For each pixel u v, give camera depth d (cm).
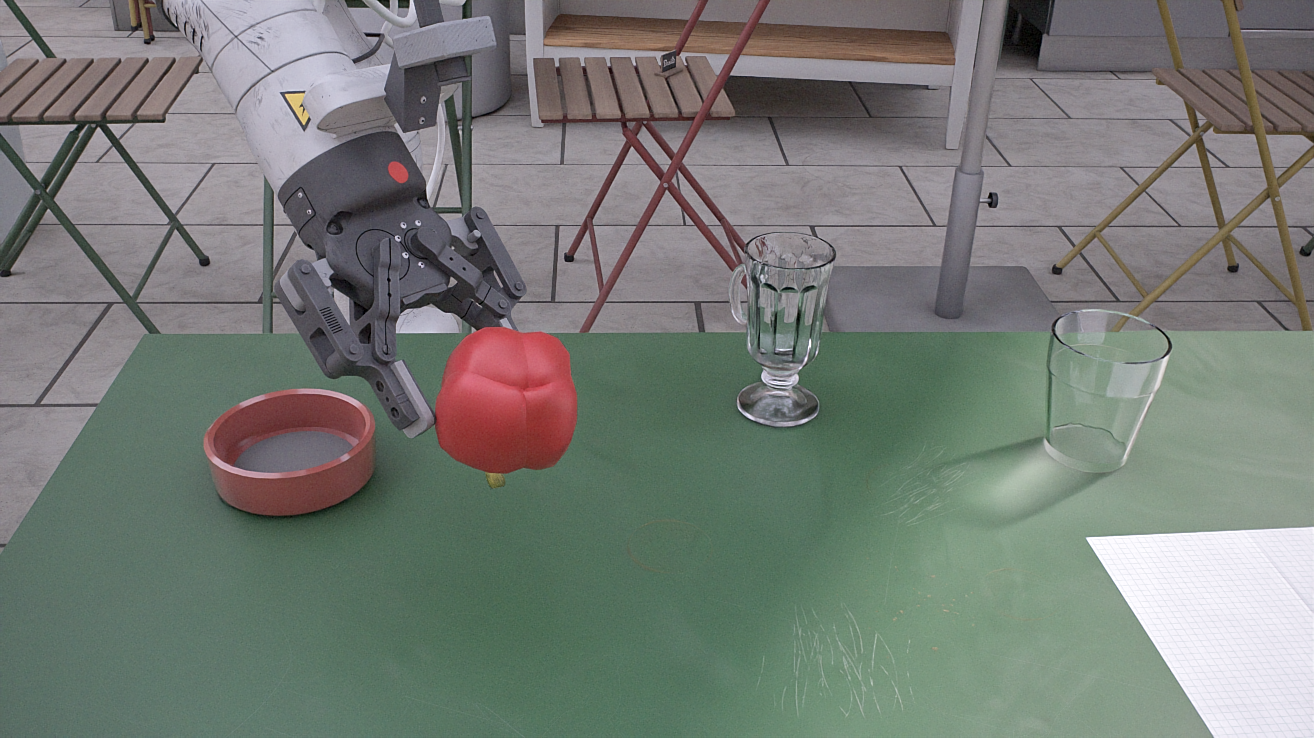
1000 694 67.2
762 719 65.2
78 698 65.5
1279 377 97.7
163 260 278.1
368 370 64.9
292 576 74.4
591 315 245.2
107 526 78.2
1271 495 83.8
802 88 398.4
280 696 65.9
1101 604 73.8
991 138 360.4
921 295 256.9
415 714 65.0
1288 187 331.6
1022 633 71.4
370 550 76.7
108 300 260.7
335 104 61.5
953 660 69.4
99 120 223.6
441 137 122.8
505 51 368.3
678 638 70.5
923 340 101.8
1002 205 316.3
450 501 81.3
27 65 245.0
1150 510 82.0
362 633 70.3
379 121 66.4
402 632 70.4
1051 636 71.3
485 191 317.1
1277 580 76.0
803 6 363.3
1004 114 379.9
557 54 348.5
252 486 77.7
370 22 348.3
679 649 69.7
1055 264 282.1
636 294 268.3
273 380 94.1
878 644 70.4
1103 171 339.0
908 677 68.1
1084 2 403.1
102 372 235.1
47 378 232.8
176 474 83.2
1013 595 74.3
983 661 69.4
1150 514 81.7
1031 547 78.4
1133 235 301.8
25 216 228.8
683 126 364.2
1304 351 101.5
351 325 67.4
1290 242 238.5
